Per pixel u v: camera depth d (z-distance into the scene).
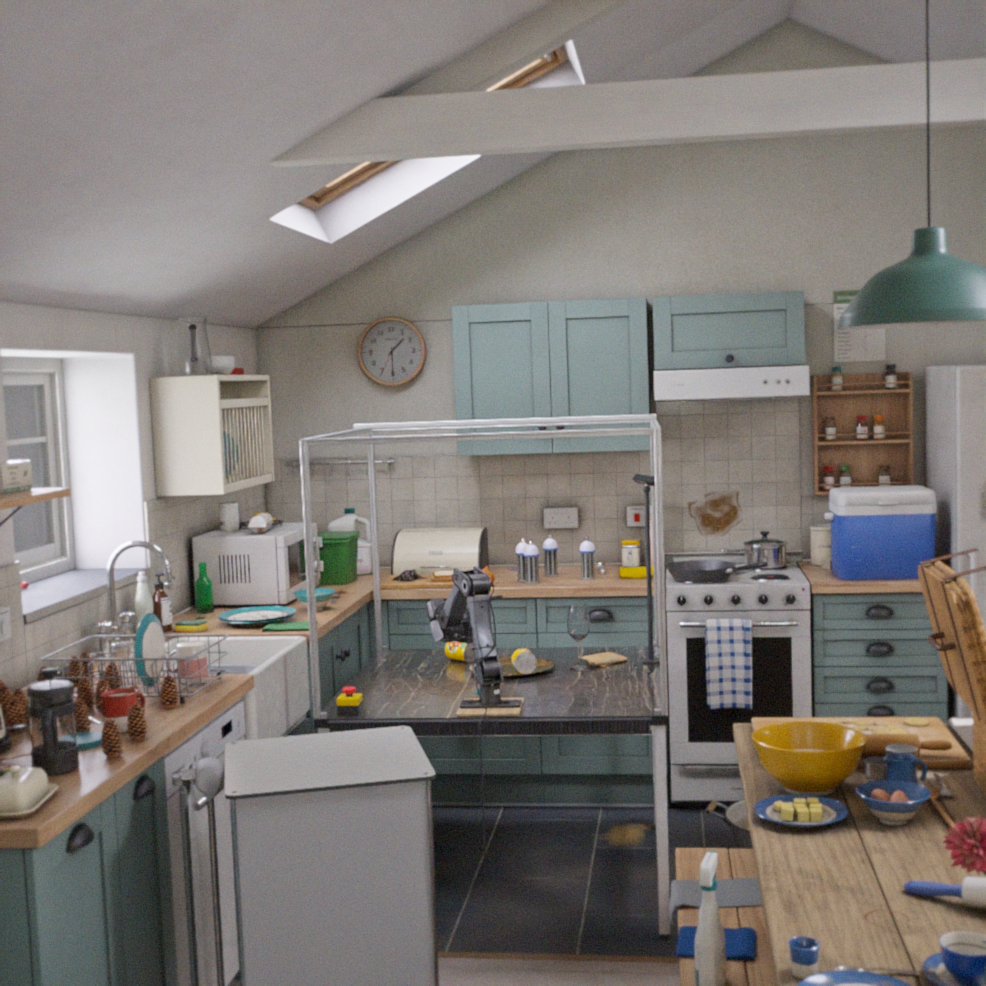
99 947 2.793
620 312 5.292
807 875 2.530
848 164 5.433
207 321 5.206
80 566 4.600
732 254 5.527
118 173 3.165
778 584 5.022
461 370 5.397
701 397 5.143
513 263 5.650
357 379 5.786
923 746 3.186
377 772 2.880
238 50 2.835
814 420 5.461
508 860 4.714
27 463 3.496
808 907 2.379
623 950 3.941
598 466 5.674
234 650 4.364
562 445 5.372
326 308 5.774
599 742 5.190
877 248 5.448
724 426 5.589
